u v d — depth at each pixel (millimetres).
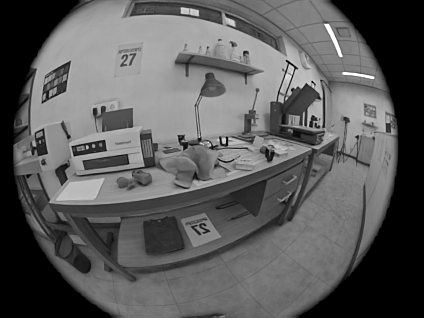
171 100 878
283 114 1225
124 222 789
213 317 122
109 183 357
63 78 396
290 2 413
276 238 792
